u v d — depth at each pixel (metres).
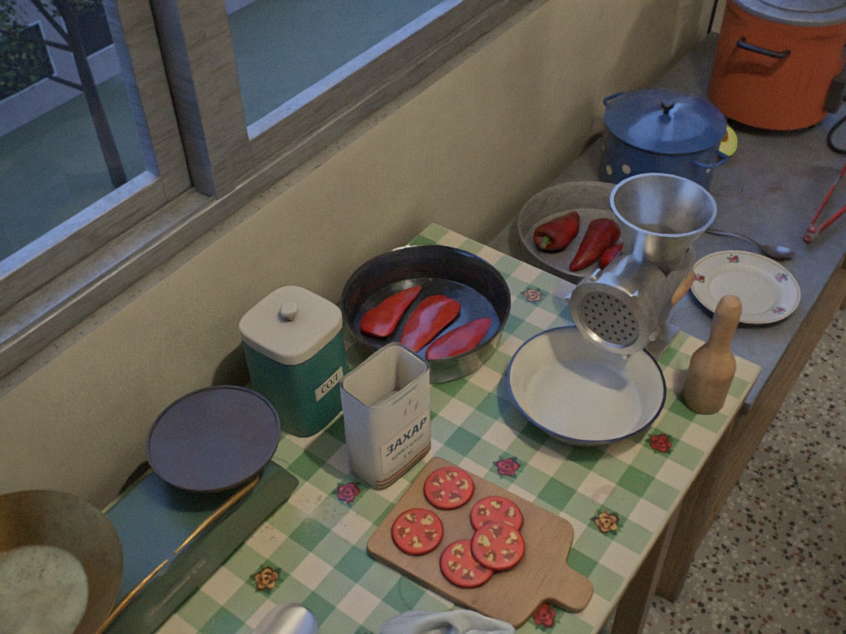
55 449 1.008
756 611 1.809
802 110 1.834
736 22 1.791
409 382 1.086
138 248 1.023
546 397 1.190
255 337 1.068
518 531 1.019
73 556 0.885
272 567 1.021
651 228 1.179
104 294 1.003
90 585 0.862
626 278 1.103
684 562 1.721
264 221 1.147
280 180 1.174
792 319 1.515
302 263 1.252
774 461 2.069
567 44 1.656
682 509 1.635
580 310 1.141
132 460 1.124
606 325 1.129
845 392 2.212
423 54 1.332
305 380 1.082
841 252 1.635
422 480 1.085
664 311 1.254
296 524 1.061
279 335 1.069
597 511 1.066
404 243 1.460
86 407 1.022
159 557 0.940
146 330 1.051
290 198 1.172
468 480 1.075
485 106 1.497
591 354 1.228
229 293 1.148
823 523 1.950
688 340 1.262
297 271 1.250
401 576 1.010
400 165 1.356
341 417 1.175
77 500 0.890
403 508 1.058
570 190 1.707
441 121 1.402
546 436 1.147
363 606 0.985
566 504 1.074
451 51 1.383
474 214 1.624
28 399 0.947
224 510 0.946
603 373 1.218
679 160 1.651
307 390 1.094
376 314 1.287
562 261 1.625
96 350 0.999
